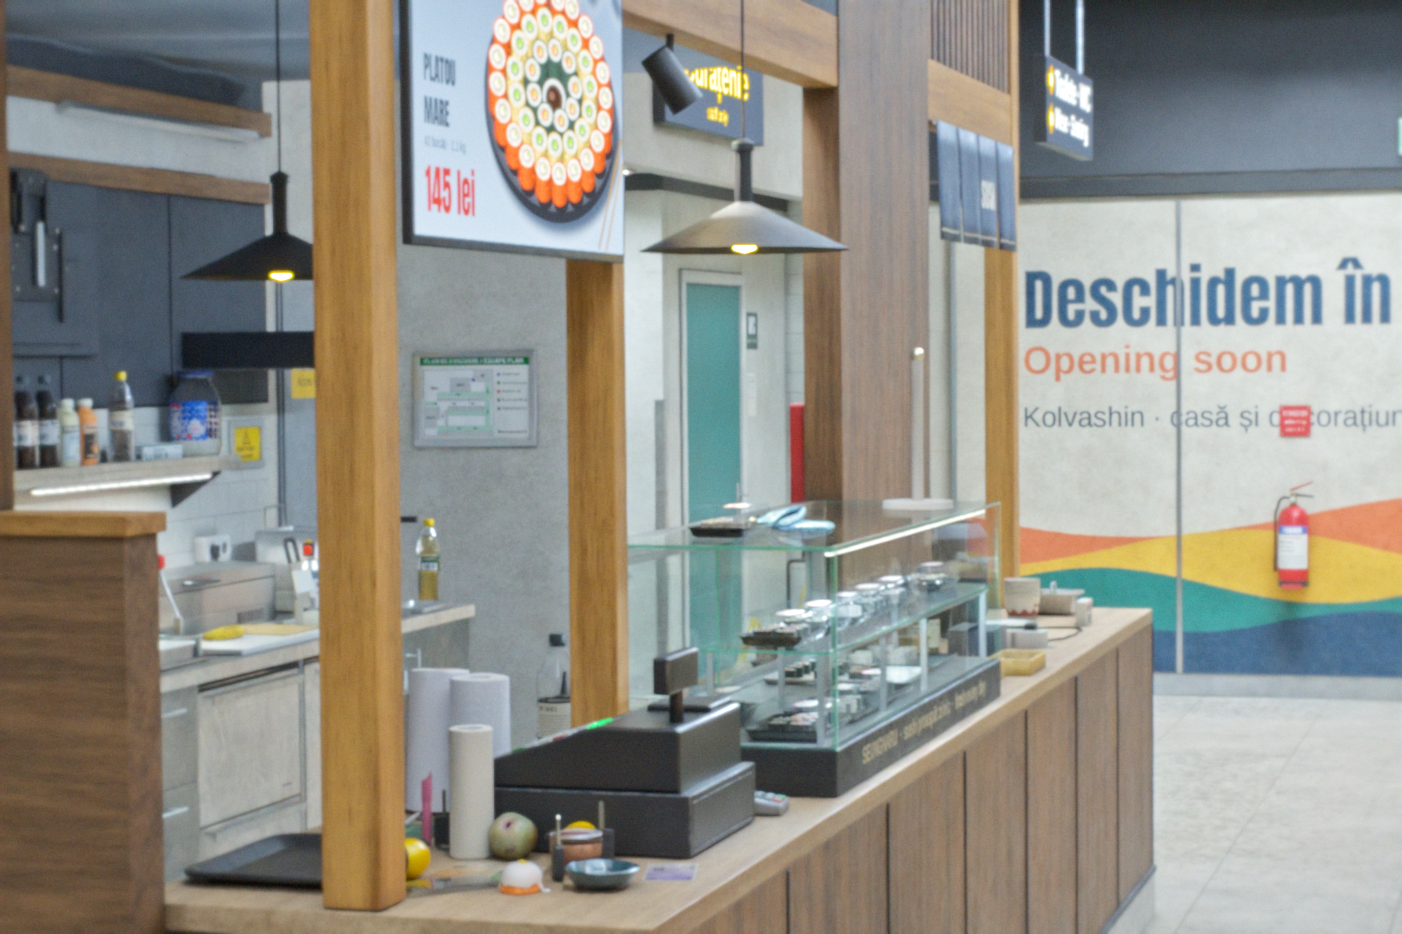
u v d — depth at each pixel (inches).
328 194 152.47
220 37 283.50
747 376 534.78
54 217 307.81
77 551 153.05
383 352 153.48
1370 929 320.98
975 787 230.56
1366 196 527.25
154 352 332.31
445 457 384.85
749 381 536.11
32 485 291.17
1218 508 536.70
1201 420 536.92
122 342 324.91
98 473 304.29
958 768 224.03
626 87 389.48
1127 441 541.25
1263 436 533.62
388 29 153.99
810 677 231.59
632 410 486.63
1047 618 319.36
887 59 267.71
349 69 151.79
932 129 298.54
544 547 381.18
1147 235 538.40
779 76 240.11
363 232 151.96
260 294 359.31
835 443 251.61
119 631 152.50
